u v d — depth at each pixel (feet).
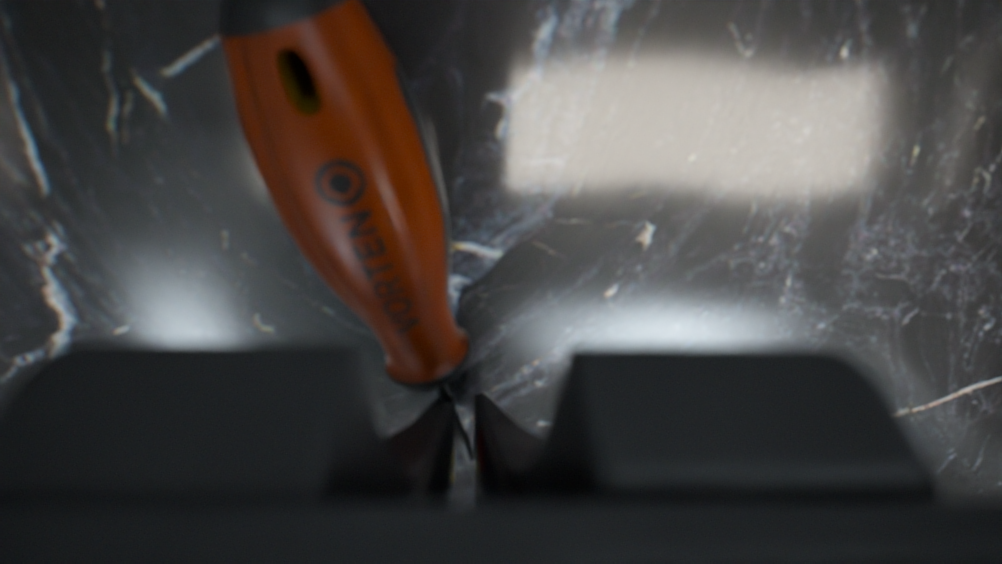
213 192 0.381
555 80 0.372
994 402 0.617
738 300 0.492
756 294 0.491
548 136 0.392
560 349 0.495
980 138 0.439
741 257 0.468
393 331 0.373
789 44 0.380
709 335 0.509
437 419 0.379
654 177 0.419
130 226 0.386
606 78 0.376
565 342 0.491
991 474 0.692
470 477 0.567
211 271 0.411
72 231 0.382
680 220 0.442
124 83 0.339
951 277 0.511
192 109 0.352
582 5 0.350
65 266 0.395
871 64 0.395
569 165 0.405
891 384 0.578
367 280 0.337
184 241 0.397
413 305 0.359
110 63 0.333
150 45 0.331
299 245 0.336
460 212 0.413
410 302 0.355
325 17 0.273
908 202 0.461
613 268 0.457
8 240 0.380
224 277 0.415
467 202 0.410
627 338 0.498
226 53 0.284
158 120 0.353
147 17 0.323
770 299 0.497
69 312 0.414
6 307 0.405
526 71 0.367
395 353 0.392
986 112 0.427
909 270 0.500
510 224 0.424
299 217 0.316
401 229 0.322
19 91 0.334
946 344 0.557
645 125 0.397
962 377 0.587
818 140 0.421
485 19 0.347
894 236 0.478
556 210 0.423
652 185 0.422
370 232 0.316
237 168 0.375
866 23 0.380
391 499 0.186
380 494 0.166
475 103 0.373
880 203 0.458
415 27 0.344
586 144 0.398
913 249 0.488
